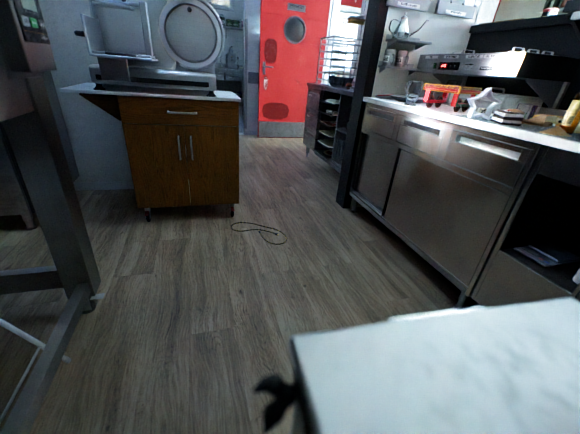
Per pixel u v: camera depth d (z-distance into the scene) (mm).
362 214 2448
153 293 1446
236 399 1022
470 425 264
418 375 304
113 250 1734
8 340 1159
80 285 1177
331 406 269
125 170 2468
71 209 1065
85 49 2033
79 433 898
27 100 851
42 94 921
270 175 3141
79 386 1022
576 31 1395
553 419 275
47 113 943
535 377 314
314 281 1623
